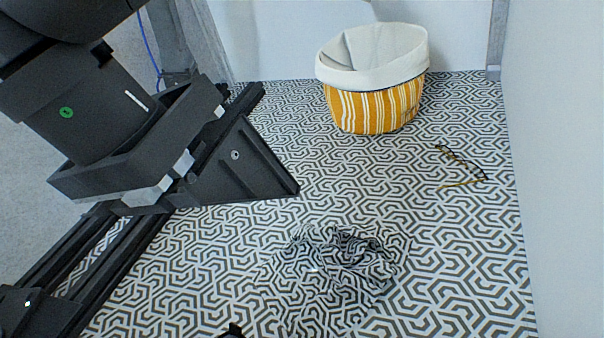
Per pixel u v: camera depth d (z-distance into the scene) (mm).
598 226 258
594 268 262
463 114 755
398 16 857
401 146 716
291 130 849
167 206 179
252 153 229
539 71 455
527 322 419
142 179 172
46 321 509
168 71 754
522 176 529
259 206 668
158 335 507
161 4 675
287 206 652
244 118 226
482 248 504
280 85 1052
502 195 569
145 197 175
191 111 194
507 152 640
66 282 623
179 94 218
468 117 743
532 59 498
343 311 473
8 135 794
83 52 171
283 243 587
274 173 242
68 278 630
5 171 793
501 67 816
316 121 856
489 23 807
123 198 187
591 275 266
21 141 818
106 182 189
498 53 814
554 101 382
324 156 744
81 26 147
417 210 581
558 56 375
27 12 136
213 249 610
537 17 481
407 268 505
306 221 614
